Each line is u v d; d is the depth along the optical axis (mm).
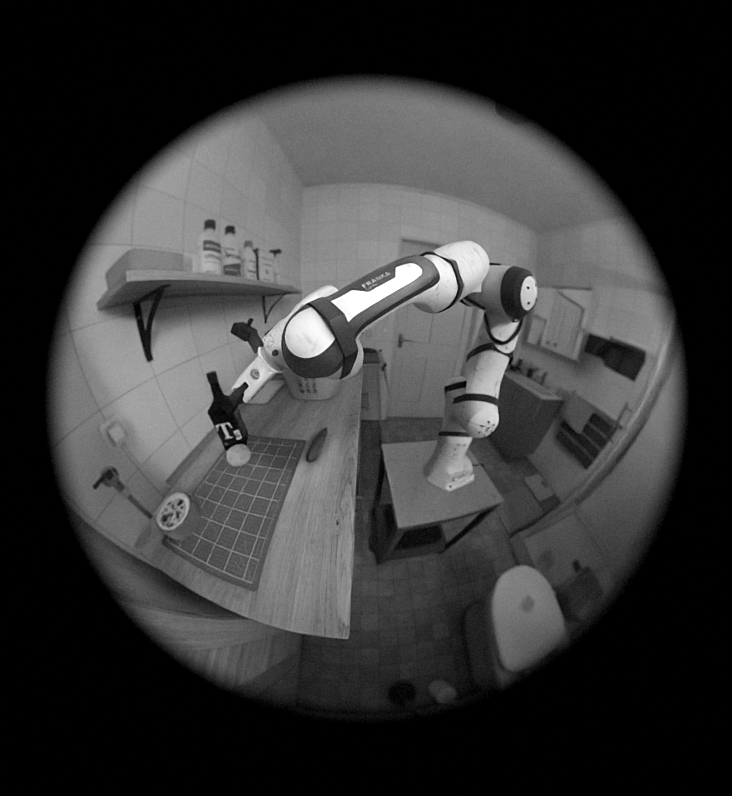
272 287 613
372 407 2120
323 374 208
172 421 374
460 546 875
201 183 194
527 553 625
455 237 1174
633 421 227
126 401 211
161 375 328
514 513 1006
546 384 1338
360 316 191
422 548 797
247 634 149
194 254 336
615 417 563
